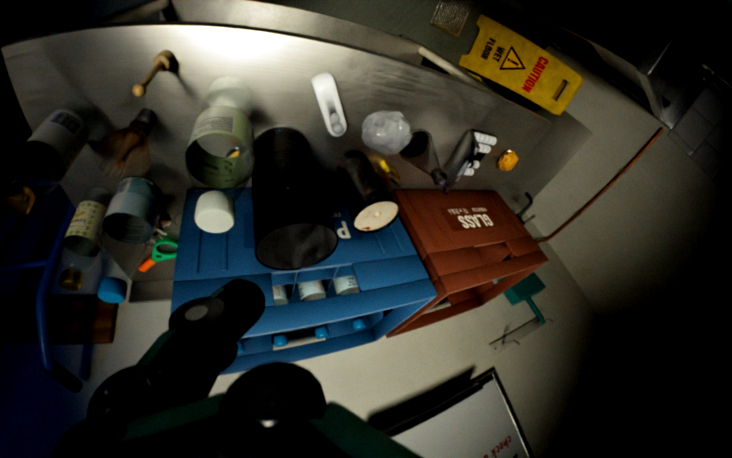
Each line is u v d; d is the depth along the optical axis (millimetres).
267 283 324
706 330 502
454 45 1128
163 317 529
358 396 558
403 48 895
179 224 444
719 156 459
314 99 342
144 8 389
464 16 1003
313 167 336
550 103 913
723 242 470
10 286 373
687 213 628
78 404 326
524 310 906
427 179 575
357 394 560
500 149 563
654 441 590
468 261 473
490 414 587
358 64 317
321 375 568
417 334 715
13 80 141
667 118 653
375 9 909
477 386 590
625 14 436
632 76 636
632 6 404
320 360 591
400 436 506
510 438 546
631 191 874
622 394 735
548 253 1248
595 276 1061
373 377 599
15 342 308
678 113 599
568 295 1063
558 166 1234
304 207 262
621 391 746
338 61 306
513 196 1542
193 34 222
